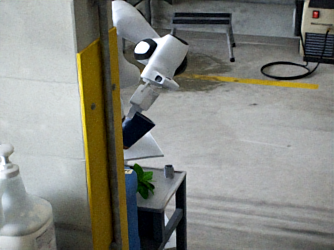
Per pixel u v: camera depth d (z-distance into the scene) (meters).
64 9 1.527
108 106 1.719
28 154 1.731
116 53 1.760
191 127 4.490
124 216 1.977
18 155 1.739
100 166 1.764
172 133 4.418
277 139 4.330
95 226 1.787
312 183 3.865
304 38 5.353
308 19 5.289
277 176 3.935
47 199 1.780
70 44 1.562
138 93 2.373
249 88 5.030
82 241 1.815
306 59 5.266
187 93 4.965
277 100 4.842
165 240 2.518
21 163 1.748
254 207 3.659
